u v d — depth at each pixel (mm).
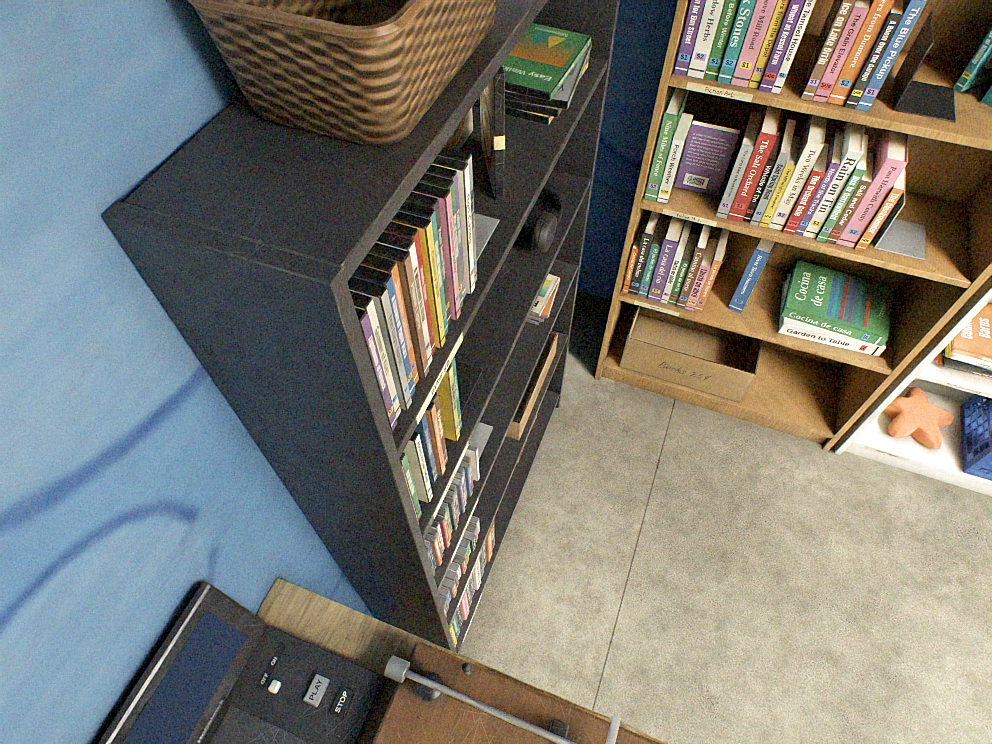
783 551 1815
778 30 1143
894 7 1065
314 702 796
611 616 1712
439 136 523
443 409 894
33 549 500
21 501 476
